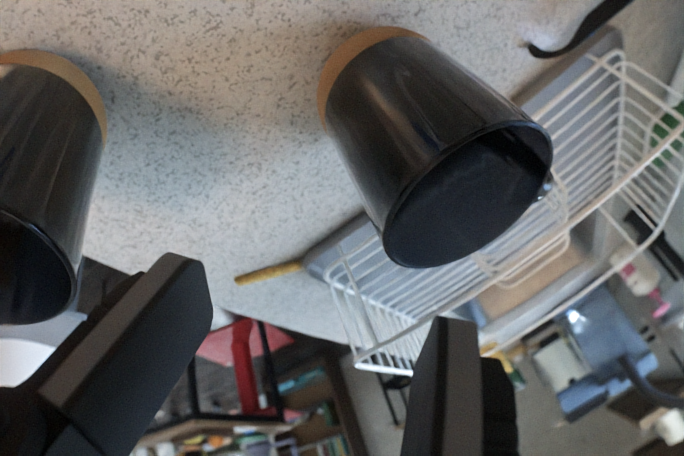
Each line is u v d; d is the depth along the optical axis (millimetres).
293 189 269
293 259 330
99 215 243
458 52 219
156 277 61
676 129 163
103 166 217
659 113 328
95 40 165
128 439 50
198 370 2780
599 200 187
